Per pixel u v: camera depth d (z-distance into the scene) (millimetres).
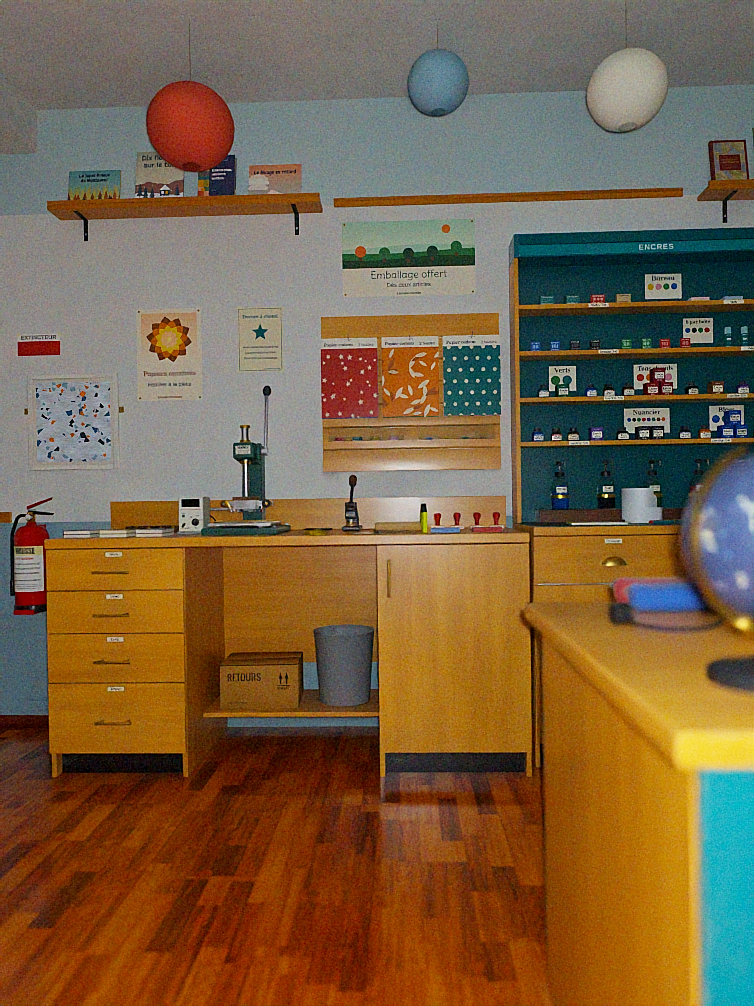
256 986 1575
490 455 3338
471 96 3355
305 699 3189
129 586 2774
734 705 790
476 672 2727
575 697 1256
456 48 3011
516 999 1522
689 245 3156
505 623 2722
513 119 3349
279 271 3392
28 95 3307
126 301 3420
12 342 3441
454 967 1629
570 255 3181
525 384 3337
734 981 722
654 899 865
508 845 2200
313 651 3363
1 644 3450
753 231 3146
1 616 3449
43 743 3213
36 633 3443
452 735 2731
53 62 3064
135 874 2060
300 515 3372
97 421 3418
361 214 3377
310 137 3384
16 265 3438
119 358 3422
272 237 3393
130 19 2800
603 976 1100
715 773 722
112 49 2983
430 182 3364
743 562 812
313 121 3383
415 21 2837
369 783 2700
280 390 3395
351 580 3355
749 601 832
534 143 3346
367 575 3352
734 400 3259
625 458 3322
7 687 3450
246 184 3396
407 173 3368
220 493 3408
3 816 2460
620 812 999
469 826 2332
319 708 3046
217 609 3260
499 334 3356
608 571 2806
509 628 2721
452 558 2728
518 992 1543
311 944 1722
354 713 2986
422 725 2735
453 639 2729
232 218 3399
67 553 2782
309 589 3362
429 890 1952
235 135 3396
